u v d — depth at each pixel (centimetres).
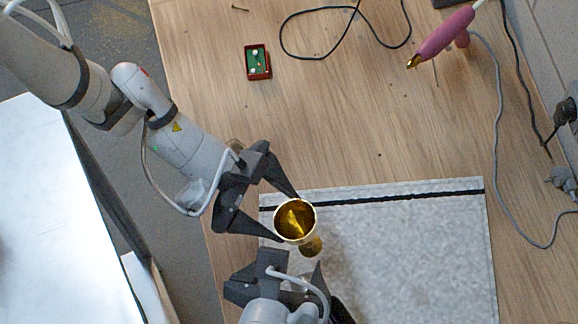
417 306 141.5
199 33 161.4
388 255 144.7
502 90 156.3
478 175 150.3
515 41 160.0
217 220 121.3
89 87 101.1
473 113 154.7
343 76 157.7
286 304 117.4
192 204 117.6
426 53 146.0
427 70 158.0
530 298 142.2
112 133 111.4
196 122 154.6
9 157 147.9
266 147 124.8
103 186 185.2
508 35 159.9
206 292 238.5
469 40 156.9
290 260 144.6
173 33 161.4
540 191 149.1
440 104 155.4
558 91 147.6
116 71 109.5
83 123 257.9
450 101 155.6
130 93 109.4
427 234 146.0
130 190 249.8
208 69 158.6
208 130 154.0
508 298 142.3
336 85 157.1
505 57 158.8
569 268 144.0
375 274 143.6
